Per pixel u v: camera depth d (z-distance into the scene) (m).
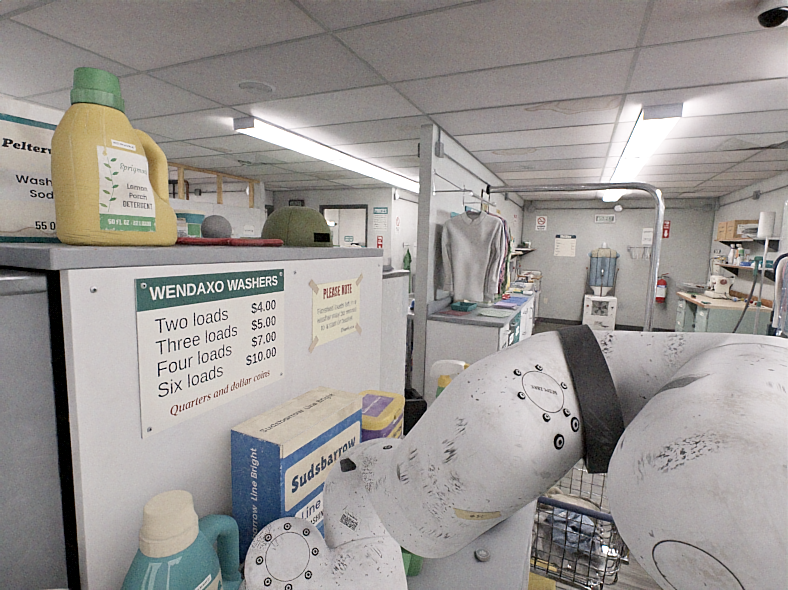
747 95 2.375
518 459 0.219
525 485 0.225
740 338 0.230
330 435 0.736
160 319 0.580
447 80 2.288
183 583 0.479
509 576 0.705
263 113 2.988
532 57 1.979
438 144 3.170
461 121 3.035
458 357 3.214
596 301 7.293
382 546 0.396
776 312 3.360
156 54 2.058
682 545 0.133
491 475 0.227
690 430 0.147
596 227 7.584
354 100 2.655
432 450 0.256
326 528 0.421
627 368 0.271
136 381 0.559
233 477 0.673
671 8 1.545
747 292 5.290
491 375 0.243
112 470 0.538
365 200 6.896
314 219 1.040
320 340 0.956
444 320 3.221
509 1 1.531
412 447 0.281
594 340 0.272
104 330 0.516
